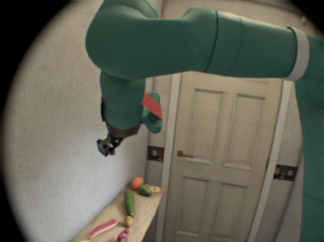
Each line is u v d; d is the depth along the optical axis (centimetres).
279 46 15.5
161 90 124.7
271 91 115.7
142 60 14.7
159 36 13.3
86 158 57.6
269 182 126.0
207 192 134.6
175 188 137.6
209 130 126.3
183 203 140.3
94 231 57.5
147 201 86.9
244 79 116.2
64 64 40.5
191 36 14.1
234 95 119.3
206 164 130.9
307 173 25.3
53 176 42.7
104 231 59.5
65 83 42.4
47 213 41.0
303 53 15.6
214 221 139.2
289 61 16.2
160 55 14.8
